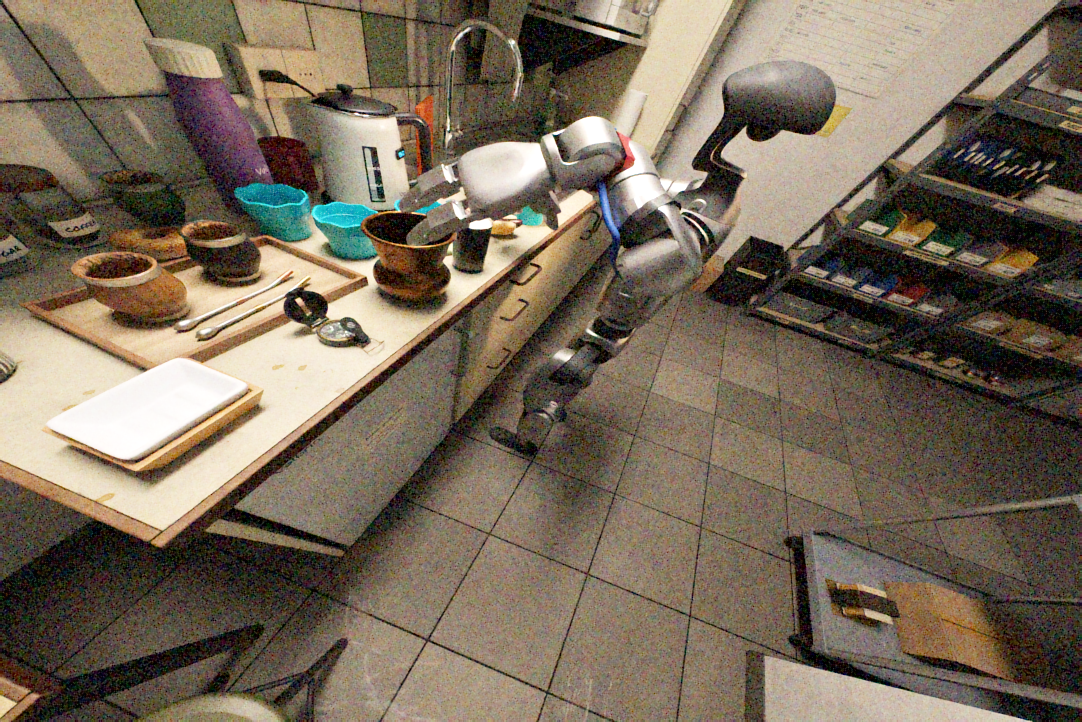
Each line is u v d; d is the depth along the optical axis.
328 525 0.713
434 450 1.285
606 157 0.320
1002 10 1.415
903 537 1.437
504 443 1.342
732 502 1.387
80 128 0.513
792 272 2.097
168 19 0.527
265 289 0.507
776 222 2.290
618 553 1.162
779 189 2.143
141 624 0.827
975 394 2.352
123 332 0.415
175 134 0.607
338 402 0.413
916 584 1.053
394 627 0.917
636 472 1.393
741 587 1.167
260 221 0.572
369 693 0.825
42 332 0.399
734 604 1.125
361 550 1.020
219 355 0.425
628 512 1.269
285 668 0.825
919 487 1.651
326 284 0.547
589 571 1.106
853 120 1.802
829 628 1.002
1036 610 1.330
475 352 0.926
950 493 1.665
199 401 0.356
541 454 1.362
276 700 0.581
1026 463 1.945
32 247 0.483
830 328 2.336
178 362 0.359
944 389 2.316
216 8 0.564
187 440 0.323
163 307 0.411
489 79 1.129
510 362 1.674
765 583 1.192
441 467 1.243
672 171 2.258
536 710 0.862
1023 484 1.817
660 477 1.399
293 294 0.435
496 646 0.932
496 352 1.173
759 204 2.241
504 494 1.222
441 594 0.986
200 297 0.476
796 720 0.830
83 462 0.319
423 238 0.377
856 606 1.000
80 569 0.871
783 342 2.314
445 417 1.092
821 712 0.796
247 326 0.439
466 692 0.859
